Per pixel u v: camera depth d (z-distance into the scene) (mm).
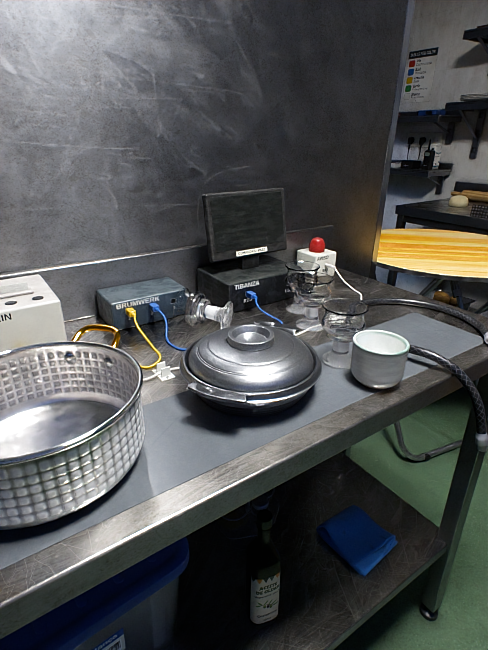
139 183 915
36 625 686
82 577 407
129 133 869
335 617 937
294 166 1130
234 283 927
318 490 1261
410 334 856
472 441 975
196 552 1075
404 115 2959
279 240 1048
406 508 1205
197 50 889
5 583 385
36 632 678
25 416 592
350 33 1087
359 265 1421
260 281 963
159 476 500
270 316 913
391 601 1269
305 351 641
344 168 1233
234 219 966
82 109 808
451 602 1269
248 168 1053
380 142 1279
